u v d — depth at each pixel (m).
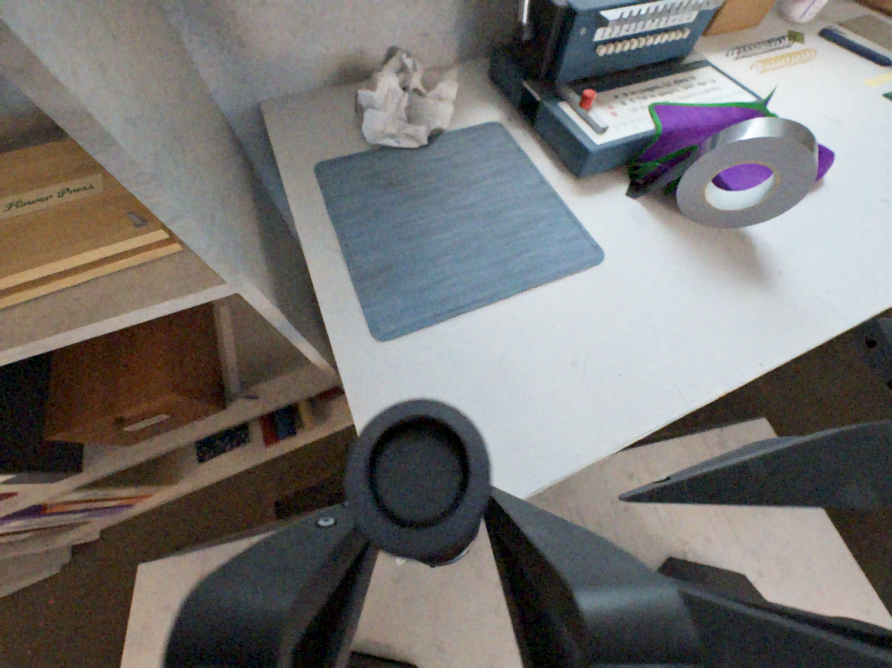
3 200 0.298
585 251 0.357
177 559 0.380
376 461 0.065
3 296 0.275
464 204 0.383
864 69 0.563
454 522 0.055
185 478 0.896
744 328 0.322
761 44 0.593
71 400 0.480
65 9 0.177
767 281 0.349
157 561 0.378
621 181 0.414
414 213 0.374
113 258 0.296
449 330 0.311
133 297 0.294
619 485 0.430
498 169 0.413
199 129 0.329
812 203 0.407
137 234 0.286
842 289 0.348
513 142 0.438
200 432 0.598
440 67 0.523
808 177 0.301
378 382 0.286
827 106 0.507
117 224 0.290
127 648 0.344
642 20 0.370
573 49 0.389
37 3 0.156
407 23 0.461
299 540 0.074
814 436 0.082
